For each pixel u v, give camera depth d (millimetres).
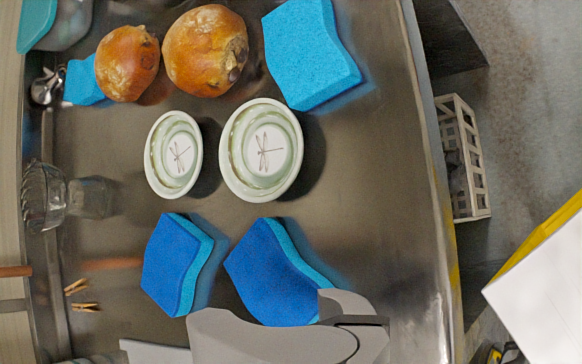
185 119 474
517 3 1126
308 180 407
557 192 1061
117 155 573
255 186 425
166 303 468
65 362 581
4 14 655
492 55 1171
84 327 619
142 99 549
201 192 481
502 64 1155
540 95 1094
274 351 195
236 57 439
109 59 499
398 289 356
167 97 521
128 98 536
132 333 546
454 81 1235
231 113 462
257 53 447
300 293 375
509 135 1142
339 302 249
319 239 399
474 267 1061
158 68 533
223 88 449
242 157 438
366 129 378
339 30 396
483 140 1184
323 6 379
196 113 491
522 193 1117
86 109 630
